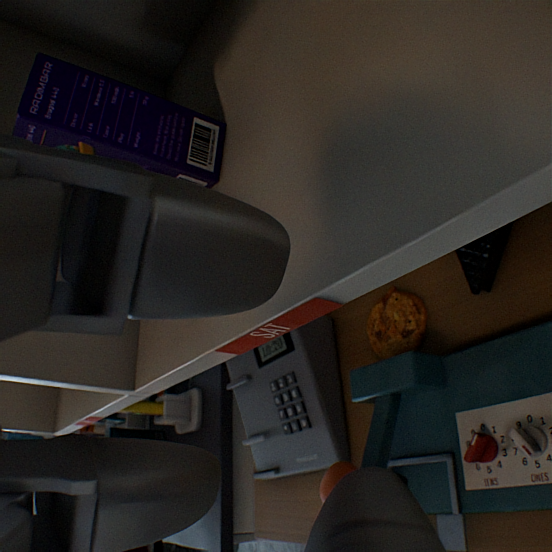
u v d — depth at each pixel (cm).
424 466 44.1
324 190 15.7
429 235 11.5
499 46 10.5
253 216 8.2
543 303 40.4
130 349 29.2
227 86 25.9
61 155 6.5
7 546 6.8
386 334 54.4
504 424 38.1
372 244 13.1
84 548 8.8
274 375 64.6
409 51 13.4
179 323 24.2
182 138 22.8
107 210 7.2
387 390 44.6
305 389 59.7
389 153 13.3
